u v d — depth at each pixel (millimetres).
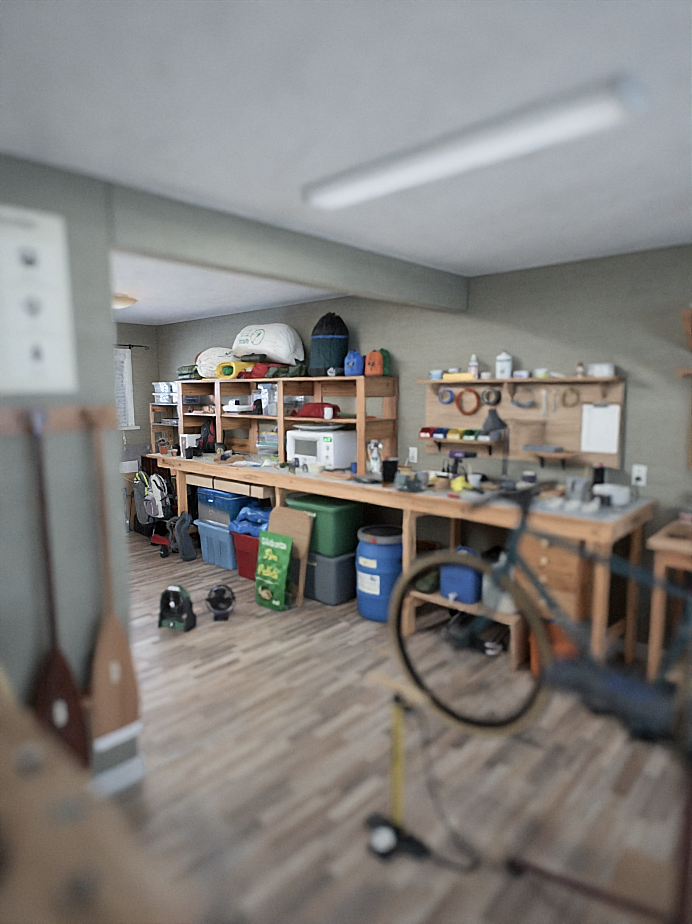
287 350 4917
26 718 1302
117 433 2235
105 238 2139
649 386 3297
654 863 1971
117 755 2347
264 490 4716
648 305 3260
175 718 2864
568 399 3582
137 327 6735
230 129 1737
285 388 4906
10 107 1596
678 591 1613
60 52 1338
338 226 2777
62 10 1190
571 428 3587
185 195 2324
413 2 1171
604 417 3439
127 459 6756
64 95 1532
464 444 4122
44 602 2084
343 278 3087
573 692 1446
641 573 1680
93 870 888
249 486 4819
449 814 2209
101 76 1441
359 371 4339
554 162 2004
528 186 2241
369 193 2141
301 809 2239
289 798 2299
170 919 805
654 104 1597
